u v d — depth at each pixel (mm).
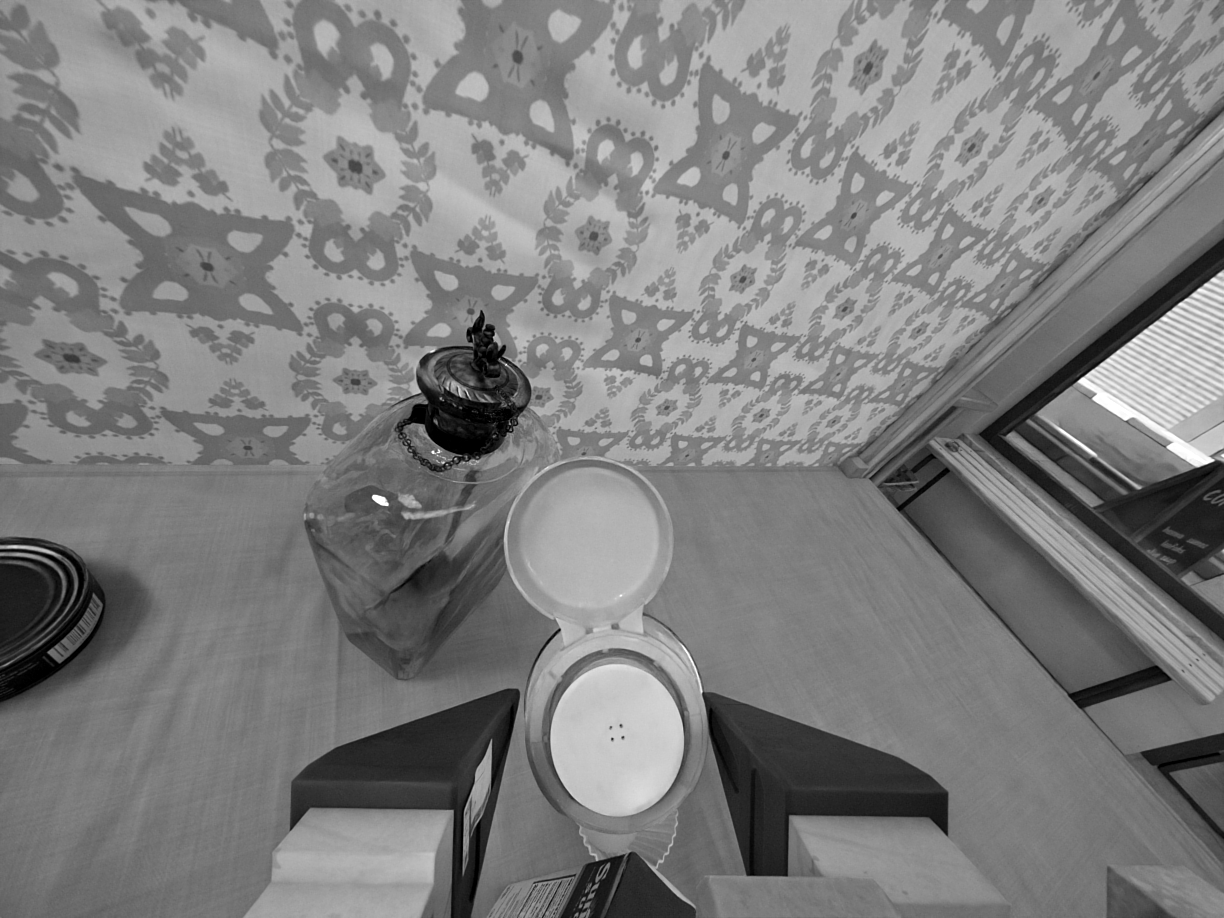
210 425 328
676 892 132
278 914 56
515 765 287
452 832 69
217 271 259
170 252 246
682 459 576
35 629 227
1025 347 1843
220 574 301
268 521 337
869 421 670
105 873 201
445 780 70
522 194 283
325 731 264
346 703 277
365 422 371
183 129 213
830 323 474
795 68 282
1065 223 481
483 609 351
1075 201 461
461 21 217
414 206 268
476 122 248
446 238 287
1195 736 1447
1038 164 407
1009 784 420
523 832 265
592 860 267
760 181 330
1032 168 408
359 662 295
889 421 693
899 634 512
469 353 202
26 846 198
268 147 228
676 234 339
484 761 86
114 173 216
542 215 296
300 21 200
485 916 235
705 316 409
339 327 306
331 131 231
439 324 329
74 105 197
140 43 190
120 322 262
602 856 259
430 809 69
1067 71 347
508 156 265
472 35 222
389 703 285
